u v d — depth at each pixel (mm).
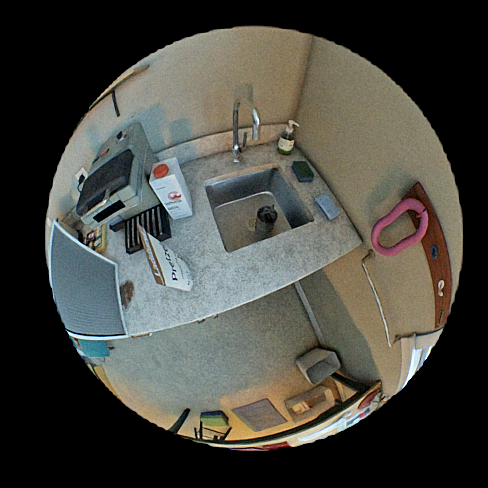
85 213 182
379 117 247
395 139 239
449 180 95
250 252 476
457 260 97
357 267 584
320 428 267
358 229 527
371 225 458
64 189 258
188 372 957
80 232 422
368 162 376
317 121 492
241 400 879
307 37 139
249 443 225
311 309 1173
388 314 426
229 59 268
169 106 361
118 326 313
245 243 680
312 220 553
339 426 224
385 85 131
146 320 365
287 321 1214
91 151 284
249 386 954
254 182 700
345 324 750
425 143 139
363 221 490
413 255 301
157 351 995
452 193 97
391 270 404
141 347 977
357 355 648
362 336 602
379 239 437
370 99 230
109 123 258
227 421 680
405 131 189
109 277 357
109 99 161
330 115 417
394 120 203
